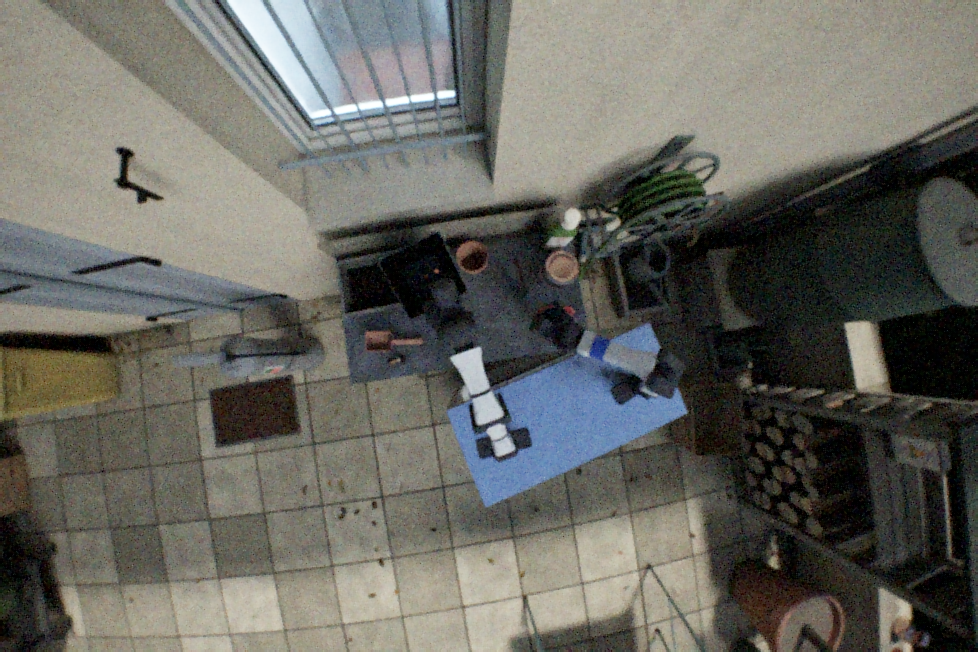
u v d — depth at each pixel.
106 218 0.662
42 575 1.648
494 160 0.774
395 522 1.763
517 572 1.753
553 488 1.804
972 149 1.000
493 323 1.041
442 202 0.859
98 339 1.809
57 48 0.301
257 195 0.718
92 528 1.696
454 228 0.953
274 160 0.713
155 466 1.748
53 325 1.369
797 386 1.653
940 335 1.227
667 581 1.766
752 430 1.701
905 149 0.893
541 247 1.040
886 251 0.867
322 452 1.788
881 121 0.745
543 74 0.512
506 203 1.008
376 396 1.827
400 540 1.753
